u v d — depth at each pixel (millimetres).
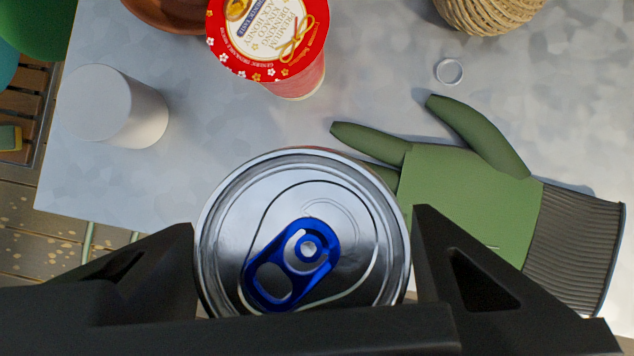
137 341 70
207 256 118
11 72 1247
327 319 70
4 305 76
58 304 76
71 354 69
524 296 99
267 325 70
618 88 349
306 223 116
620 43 350
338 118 364
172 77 376
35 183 1286
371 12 366
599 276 318
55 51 727
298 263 117
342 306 116
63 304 76
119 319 81
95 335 71
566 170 349
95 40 382
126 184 374
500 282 102
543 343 91
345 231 117
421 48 362
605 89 350
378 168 344
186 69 375
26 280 1275
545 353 89
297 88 315
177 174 372
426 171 335
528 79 354
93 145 378
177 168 372
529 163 351
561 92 352
